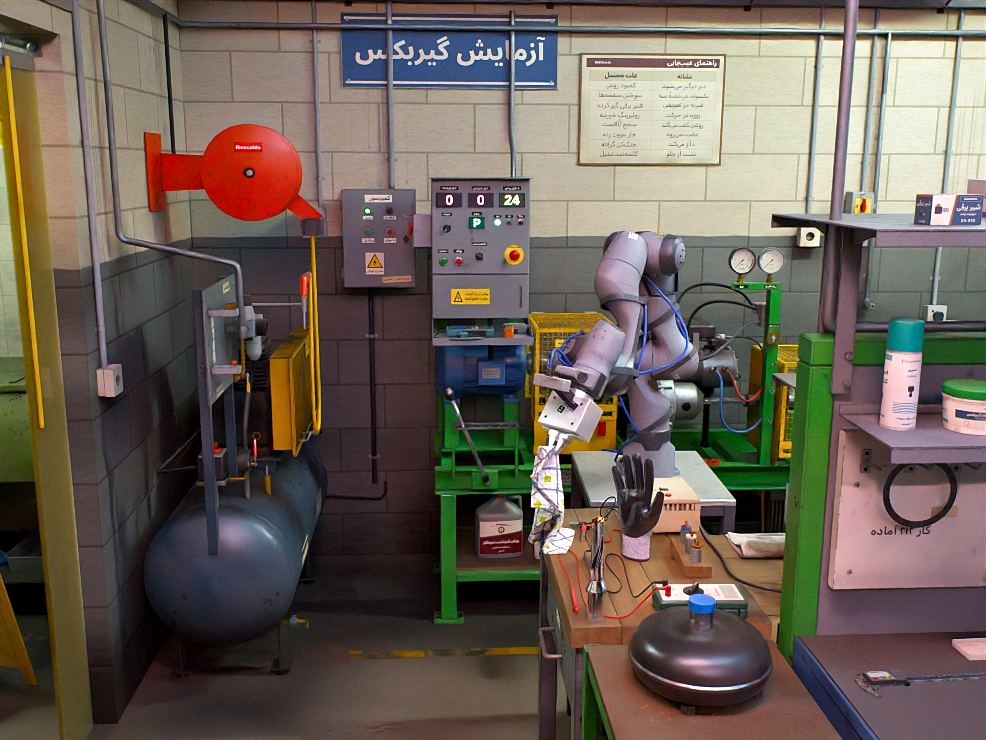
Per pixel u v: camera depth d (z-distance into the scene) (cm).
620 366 236.6
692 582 211.2
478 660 355.8
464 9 404.7
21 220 256.0
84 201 289.6
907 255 437.3
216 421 362.0
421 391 437.0
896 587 184.9
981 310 444.6
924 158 428.8
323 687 337.2
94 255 294.2
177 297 393.6
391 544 451.0
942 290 441.6
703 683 160.9
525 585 419.1
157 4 369.1
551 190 422.1
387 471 443.7
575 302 432.8
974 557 184.6
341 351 431.1
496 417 441.5
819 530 184.9
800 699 169.0
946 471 176.1
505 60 409.0
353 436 439.4
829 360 178.1
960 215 162.6
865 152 424.9
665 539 235.3
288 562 325.0
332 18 402.4
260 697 330.9
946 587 189.4
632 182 423.4
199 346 300.9
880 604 189.3
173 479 385.2
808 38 415.3
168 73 369.7
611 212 425.5
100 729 312.1
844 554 182.9
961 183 432.0
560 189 422.2
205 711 322.4
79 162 285.8
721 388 374.6
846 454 178.8
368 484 444.4
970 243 154.2
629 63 412.4
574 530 240.8
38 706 325.2
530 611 394.8
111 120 302.1
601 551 190.5
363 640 370.4
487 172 418.9
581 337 233.2
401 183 417.7
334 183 416.1
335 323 428.4
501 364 386.5
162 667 350.3
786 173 426.5
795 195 428.8
